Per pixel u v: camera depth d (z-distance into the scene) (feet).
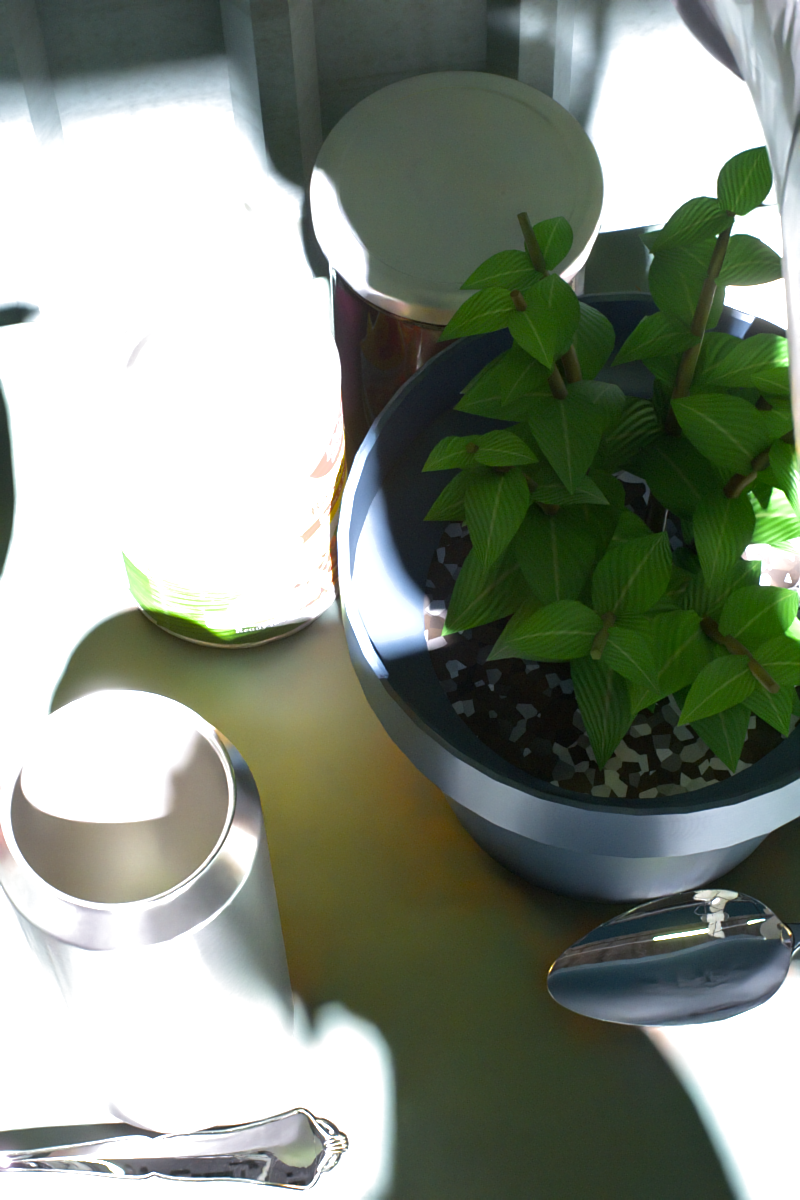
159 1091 2.427
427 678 2.467
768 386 2.147
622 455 2.355
